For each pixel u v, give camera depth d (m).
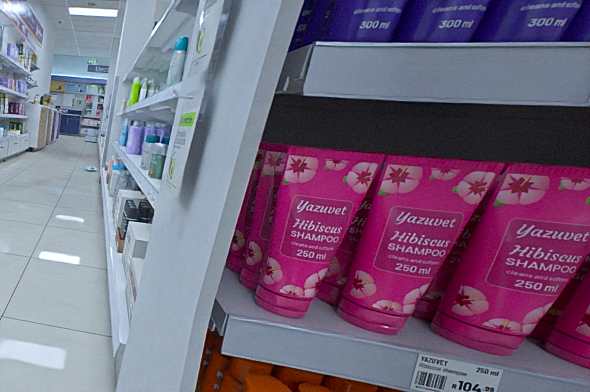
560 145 0.545
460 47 0.303
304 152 0.382
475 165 0.361
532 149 0.551
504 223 0.365
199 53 0.462
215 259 0.379
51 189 3.653
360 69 0.315
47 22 9.900
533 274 0.360
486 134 0.554
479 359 0.369
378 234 0.383
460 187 0.365
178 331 0.446
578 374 0.369
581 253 0.356
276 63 0.321
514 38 0.315
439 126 0.560
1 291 1.478
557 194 0.356
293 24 0.311
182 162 0.471
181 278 0.468
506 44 0.298
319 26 0.382
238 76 0.376
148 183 1.311
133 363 0.688
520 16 0.312
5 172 4.404
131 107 2.428
